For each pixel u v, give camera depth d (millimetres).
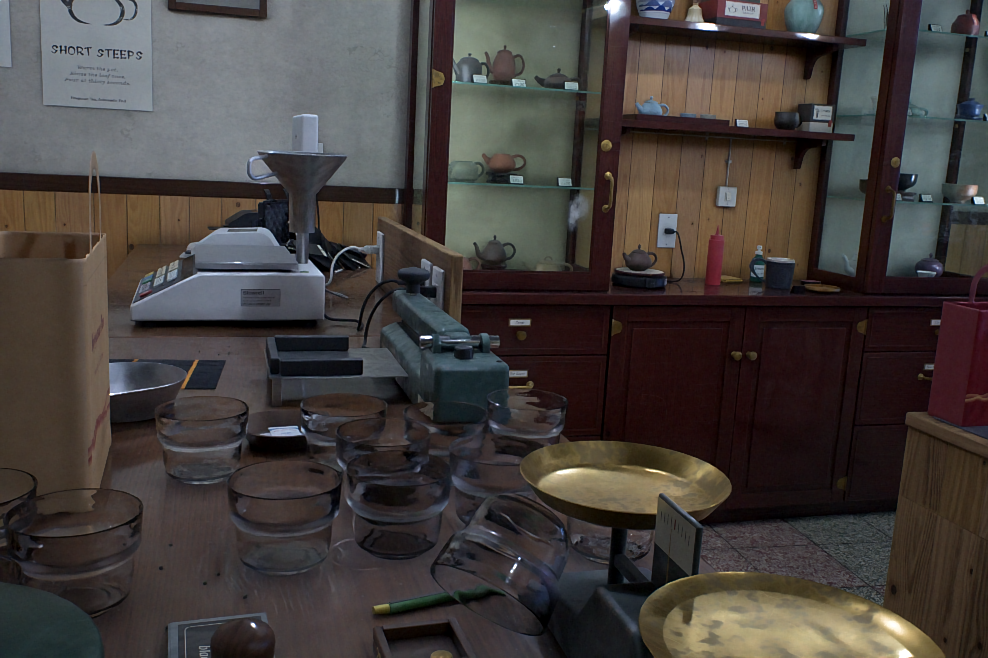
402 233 1944
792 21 3156
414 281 1400
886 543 3139
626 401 2984
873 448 3287
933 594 1974
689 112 3240
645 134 3211
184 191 2846
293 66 2877
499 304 2798
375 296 2090
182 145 2832
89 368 796
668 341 2978
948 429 1924
